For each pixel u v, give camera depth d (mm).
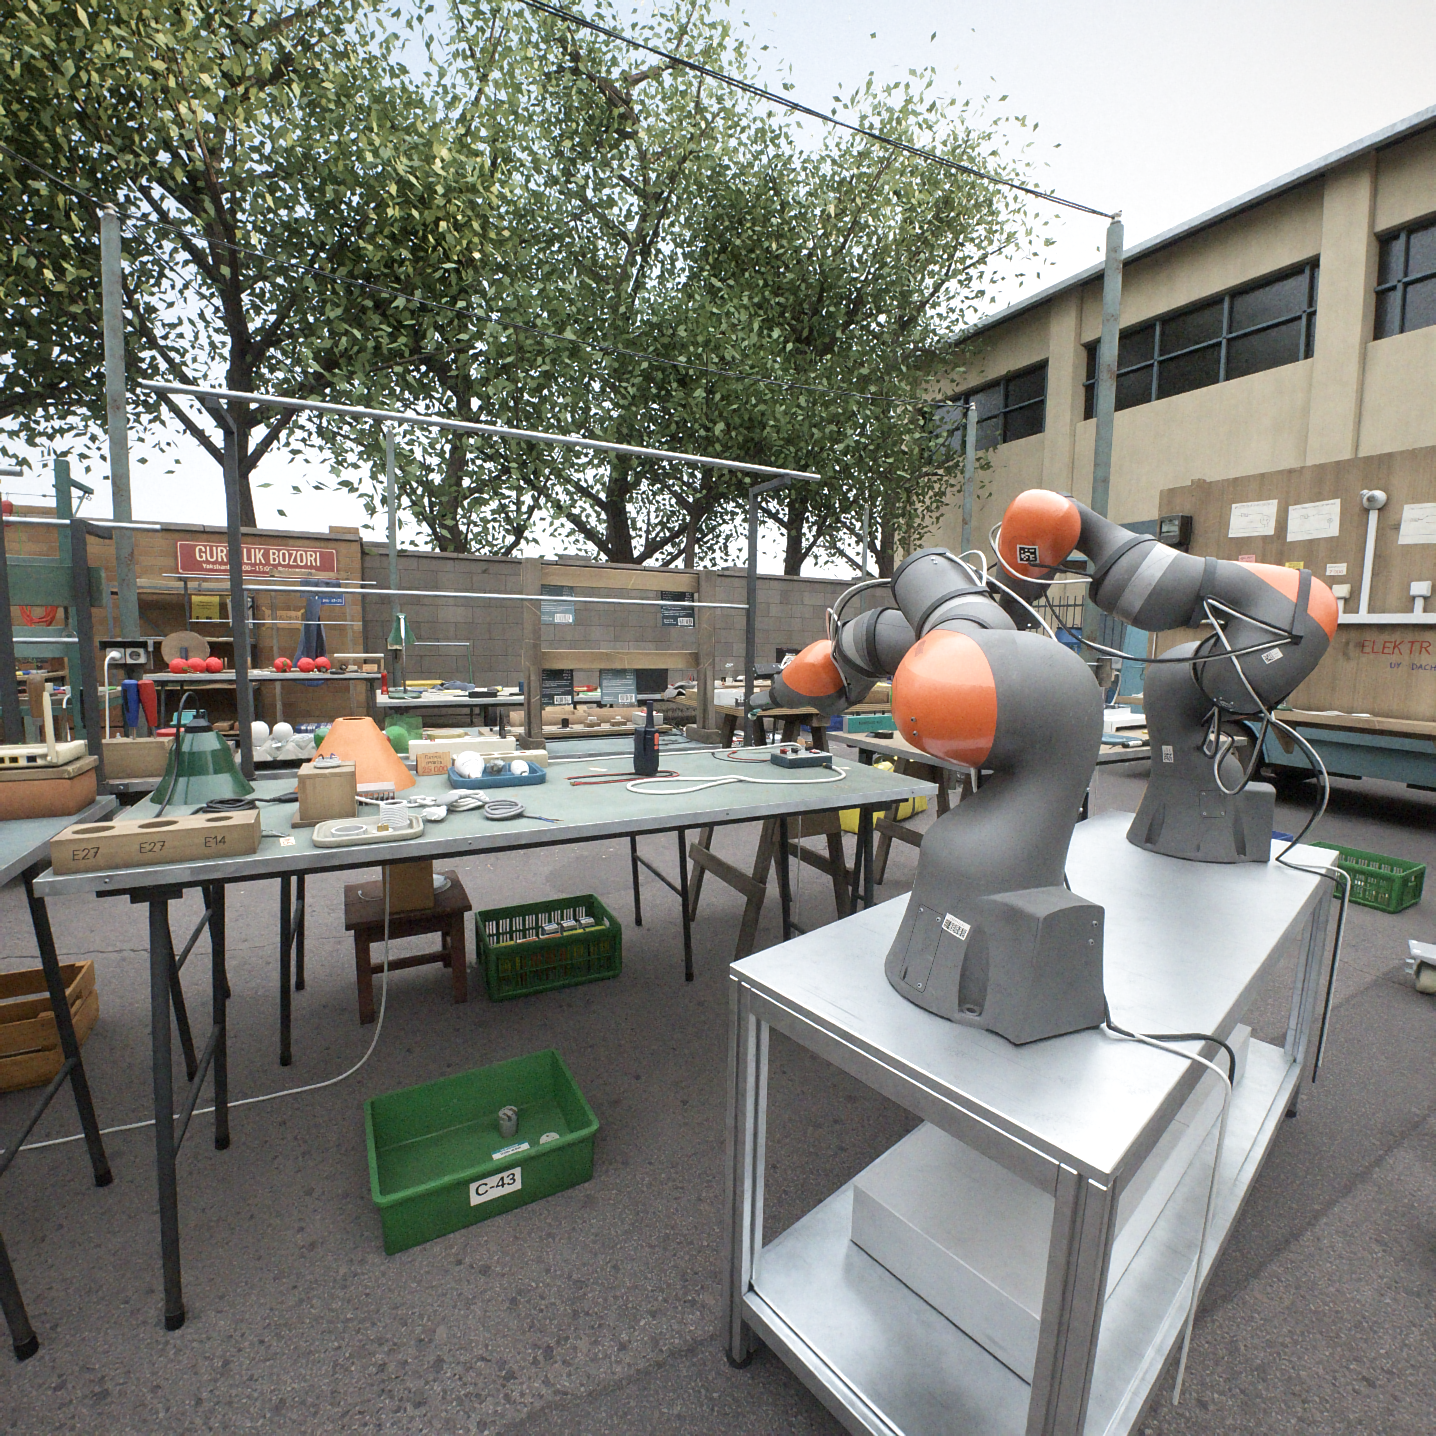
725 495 9785
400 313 8516
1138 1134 585
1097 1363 821
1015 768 779
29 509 5400
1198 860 1345
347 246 8047
